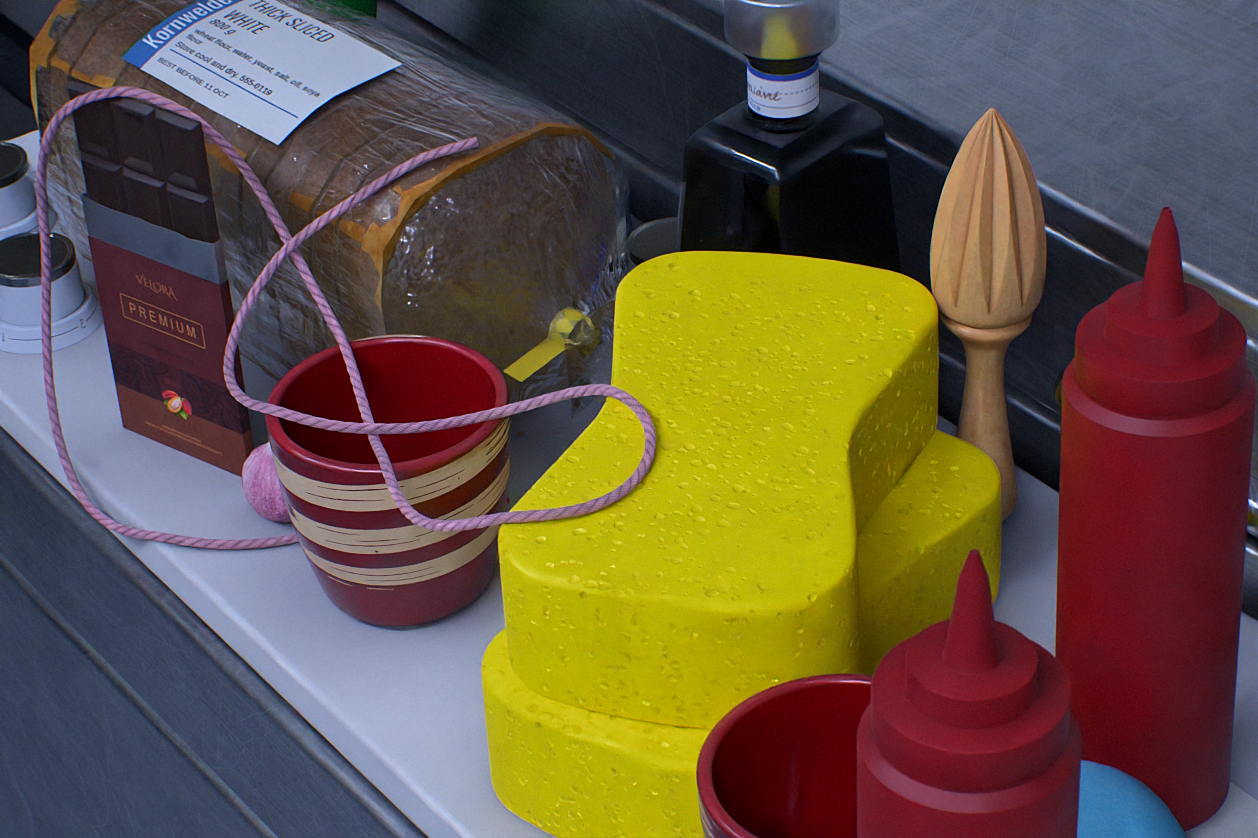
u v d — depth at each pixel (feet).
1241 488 2.728
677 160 3.902
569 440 3.559
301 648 3.249
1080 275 3.289
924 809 2.267
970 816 2.257
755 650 2.790
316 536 3.183
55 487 3.637
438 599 3.231
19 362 3.754
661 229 3.765
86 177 3.405
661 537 2.856
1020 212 3.129
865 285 3.219
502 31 4.156
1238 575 2.793
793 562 2.813
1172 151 3.331
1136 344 2.649
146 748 3.741
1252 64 3.492
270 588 3.342
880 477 3.121
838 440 2.978
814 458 2.953
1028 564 3.318
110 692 3.775
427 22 4.352
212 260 3.339
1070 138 3.366
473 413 3.155
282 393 3.217
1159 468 2.669
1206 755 2.883
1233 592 2.794
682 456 2.966
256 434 3.598
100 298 3.508
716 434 2.998
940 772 2.253
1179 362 2.650
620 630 2.811
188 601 3.407
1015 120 3.406
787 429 3.004
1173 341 2.636
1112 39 3.560
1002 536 3.363
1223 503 2.712
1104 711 2.850
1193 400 2.643
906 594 3.095
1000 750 2.236
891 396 3.088
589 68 3.998
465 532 3.180
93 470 3.549
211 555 3.398
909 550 3.085
